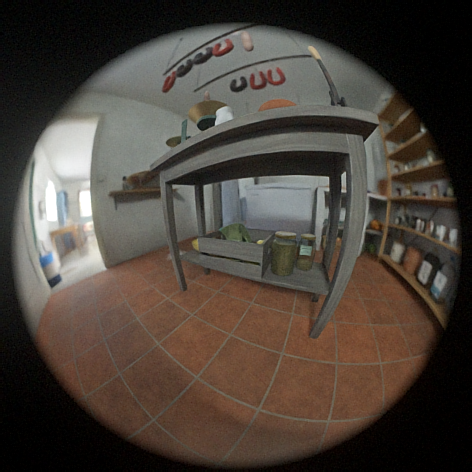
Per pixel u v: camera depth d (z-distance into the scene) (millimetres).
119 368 222
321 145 227
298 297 710
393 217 793
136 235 1414
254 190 1602
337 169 385
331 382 200
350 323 424
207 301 725
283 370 309
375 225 1060
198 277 996
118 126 701
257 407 183
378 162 912
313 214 1695
